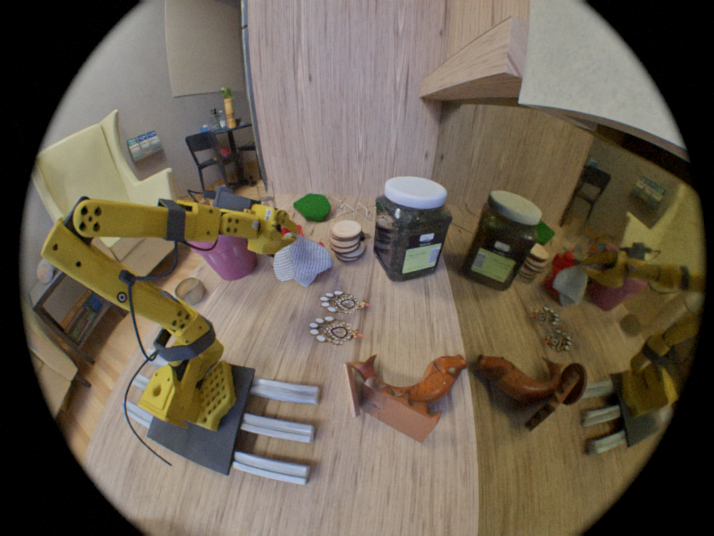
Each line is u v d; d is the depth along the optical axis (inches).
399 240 12.71
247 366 10.33
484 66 4.54
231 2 48.21
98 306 26.80
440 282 15.67
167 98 47.57
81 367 20.07
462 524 4.61
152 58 32.47
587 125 2.99
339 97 19.59
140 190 39.16
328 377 10.26
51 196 15.18
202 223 6.31
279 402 9.05
